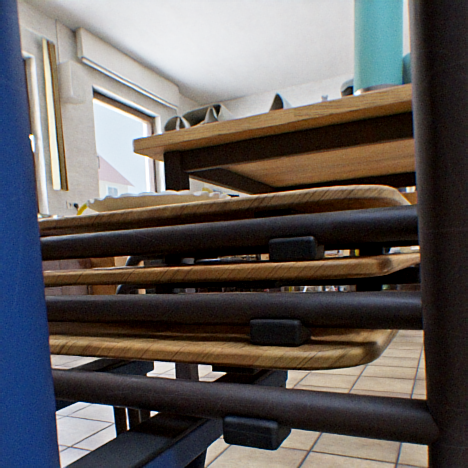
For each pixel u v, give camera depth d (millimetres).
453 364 175
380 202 287
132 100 5204
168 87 5648
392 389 1702
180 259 702
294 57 5183
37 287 102
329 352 229
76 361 2479
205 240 298
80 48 4322
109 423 1481
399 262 309
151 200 435
